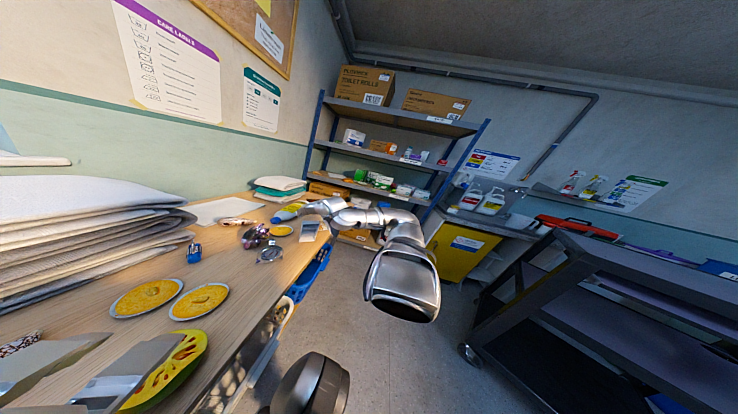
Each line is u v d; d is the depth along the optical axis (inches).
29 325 7.80
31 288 8.63
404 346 32.01
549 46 36.96
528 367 28.09
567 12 29.58
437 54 45.91
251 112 26.64
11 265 7.62
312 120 44.93
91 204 9.27
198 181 23.43
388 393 24.99
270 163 36.18
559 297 28.03
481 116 49.37
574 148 47.83
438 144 54.70
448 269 48.71
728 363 21.57
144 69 14.86
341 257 54.97
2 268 7.45
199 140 21.40
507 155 51.85
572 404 24.27
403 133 55.56
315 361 11.92
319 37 34.15
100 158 14.68
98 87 13.15
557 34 33.90
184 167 21.08
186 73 17.56
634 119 42.98
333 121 58.10
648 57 34.51
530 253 38.71
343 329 32.65
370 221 11.70
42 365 3.65
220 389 18.22
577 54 37.41
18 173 11.65
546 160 50.34
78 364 6.99
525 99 45.83
